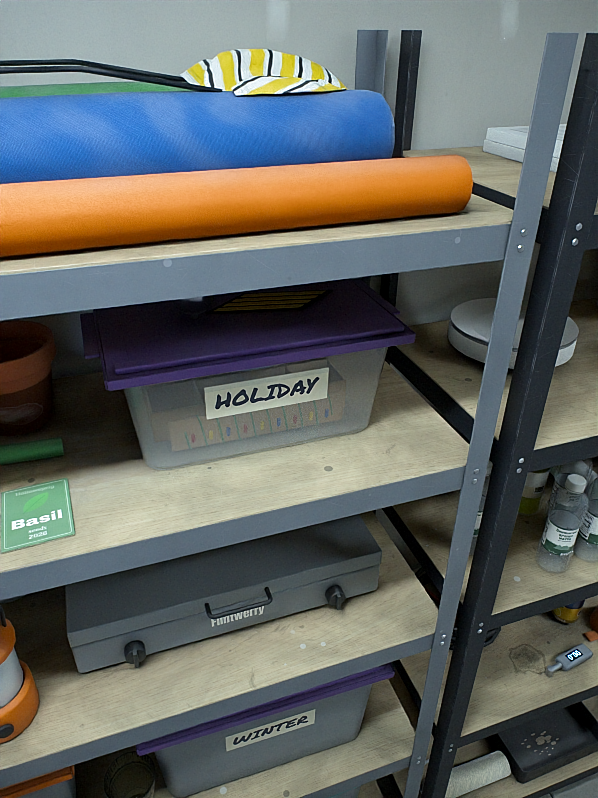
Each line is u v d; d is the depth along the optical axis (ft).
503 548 3.212
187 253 1.888
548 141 2.100
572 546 3.697
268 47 3.066
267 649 3.311
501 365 2.551
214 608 3.231
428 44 3.320
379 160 2.137
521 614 3.631
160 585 3.235
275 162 2.285
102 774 3.938
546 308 2.483
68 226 1.787
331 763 4.006
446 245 2.184
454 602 3.309
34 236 1.769
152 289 1.905
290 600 3.405
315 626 3.440
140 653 3.116
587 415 3.161
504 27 3.412
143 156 2.105
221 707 3.096
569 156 2.236
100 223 1.814
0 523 2.450
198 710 3.045
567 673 4.575
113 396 3.293
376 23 3.179
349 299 3.011
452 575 3.179
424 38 3.297
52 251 1.854
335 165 2.062
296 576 3.322
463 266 4.119
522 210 2.204
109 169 2.091
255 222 1.989
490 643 4.757
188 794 3.805
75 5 2.724
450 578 3.186
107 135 2.052
